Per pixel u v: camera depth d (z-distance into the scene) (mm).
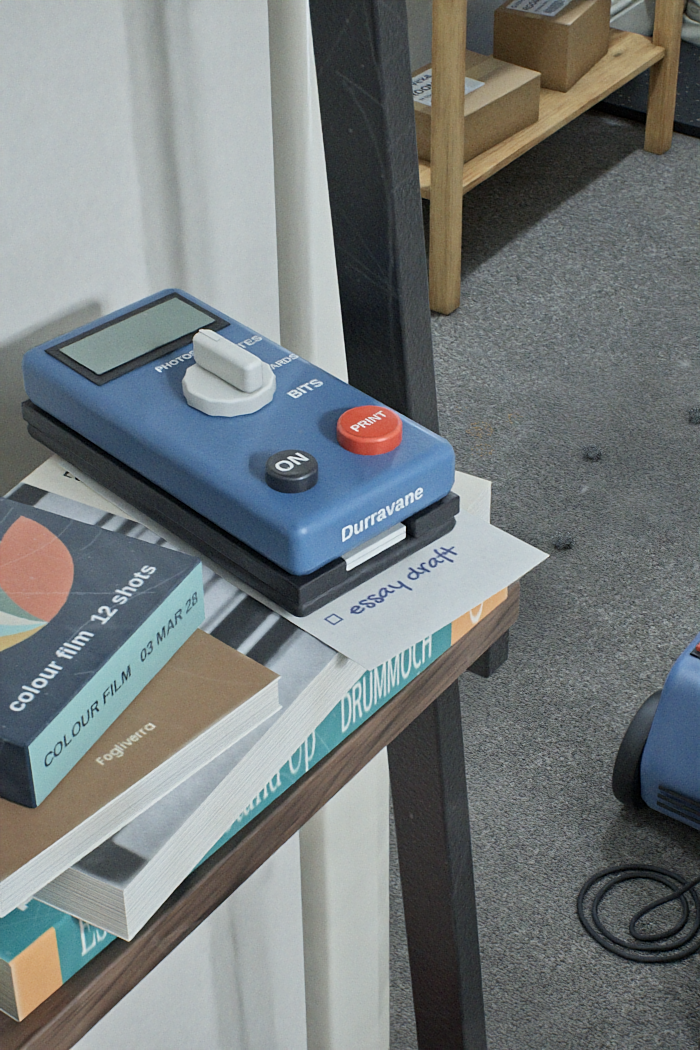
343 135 611
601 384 3280
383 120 600
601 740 2602
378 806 988
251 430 593
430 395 660
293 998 1023
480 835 2468
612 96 4147
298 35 720
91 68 657
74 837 501
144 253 713
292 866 971
